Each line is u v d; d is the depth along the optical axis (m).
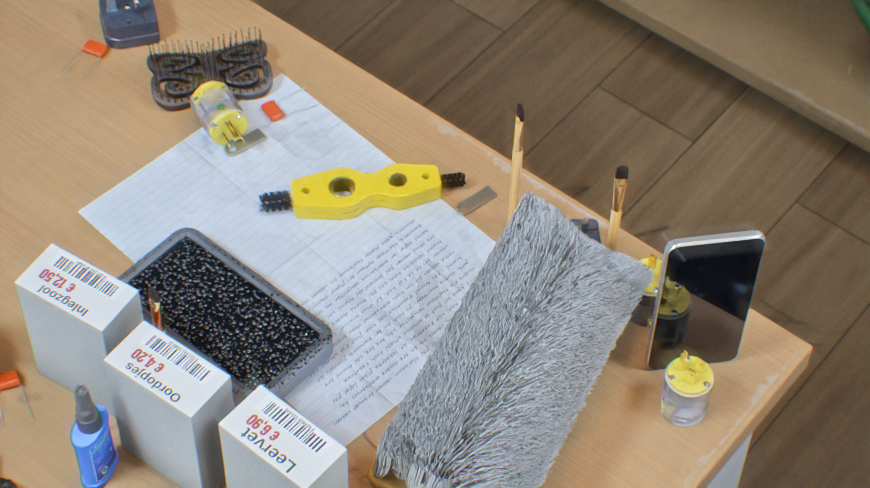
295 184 1.606
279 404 1.346
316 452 1.321
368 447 1.466
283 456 1.319
